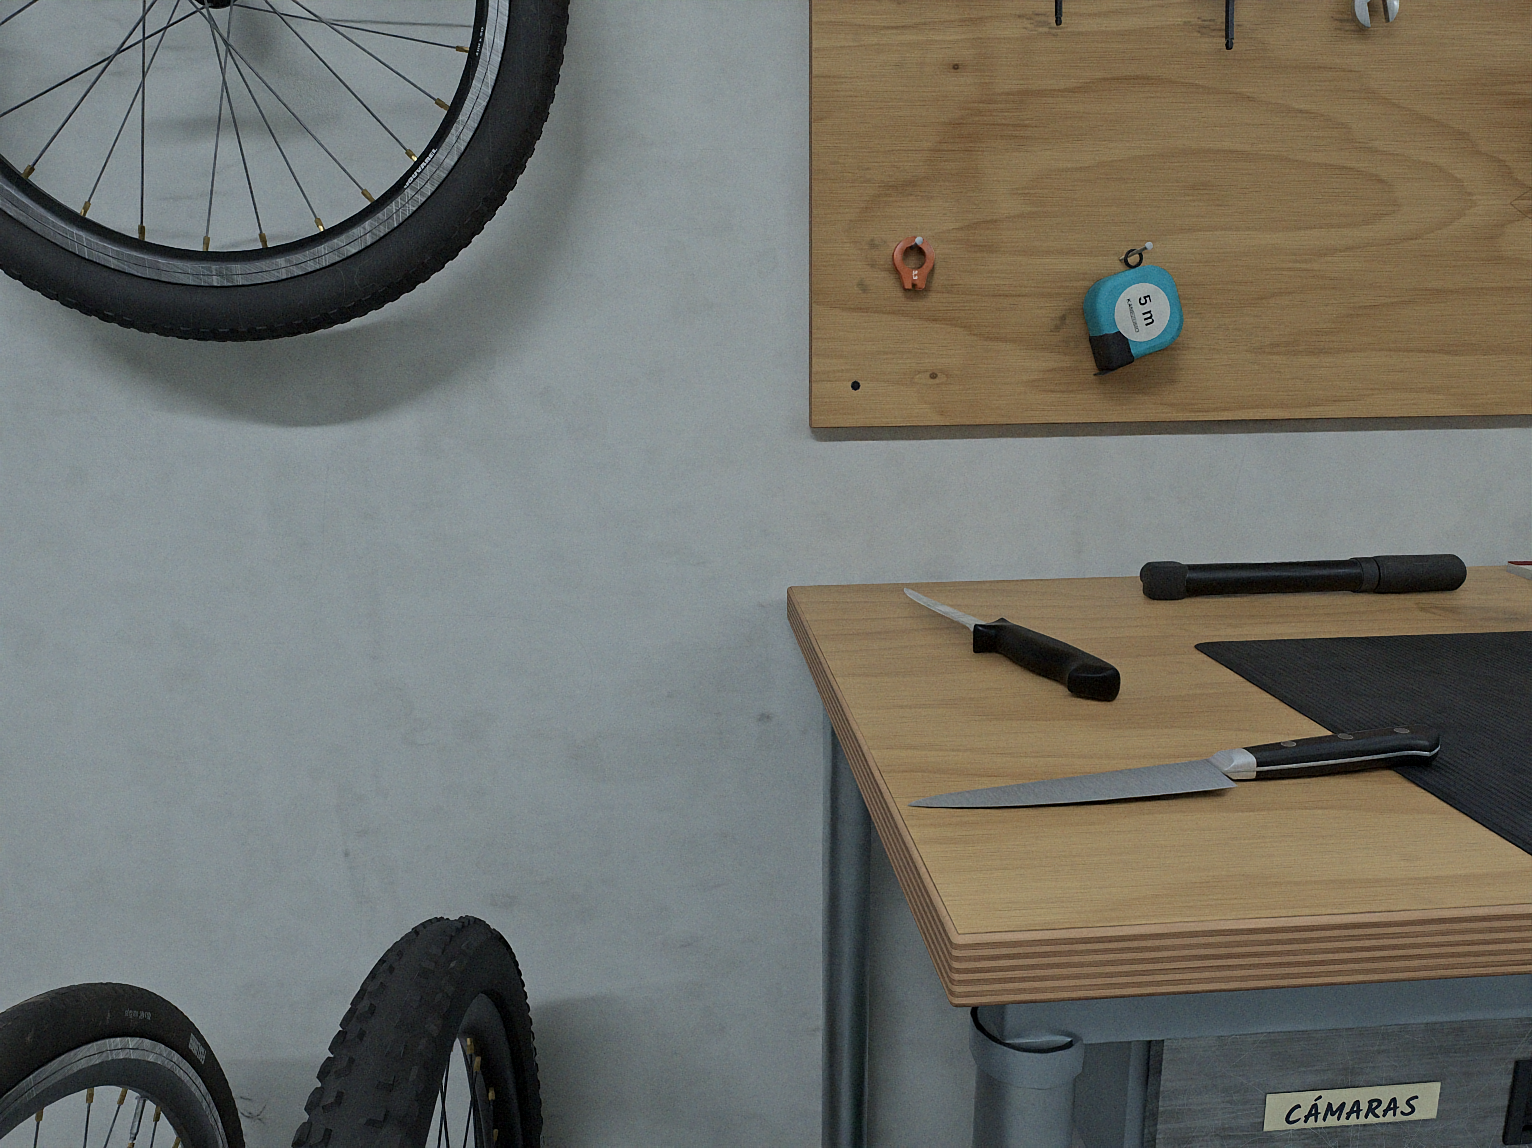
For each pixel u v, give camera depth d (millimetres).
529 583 939
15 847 954
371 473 908
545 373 902
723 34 856
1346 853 464
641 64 856
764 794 998
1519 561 957
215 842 967
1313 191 901
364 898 990
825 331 894
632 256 887
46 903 967
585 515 930
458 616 940
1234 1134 506
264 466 900
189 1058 863
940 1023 1065
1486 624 799
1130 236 897
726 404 919
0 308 859
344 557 922
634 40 852
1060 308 905
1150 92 873
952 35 853
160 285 771
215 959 991
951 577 967
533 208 873
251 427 893
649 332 901
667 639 959
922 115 864
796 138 877
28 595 908
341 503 912
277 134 847
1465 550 1000
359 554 922
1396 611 837
